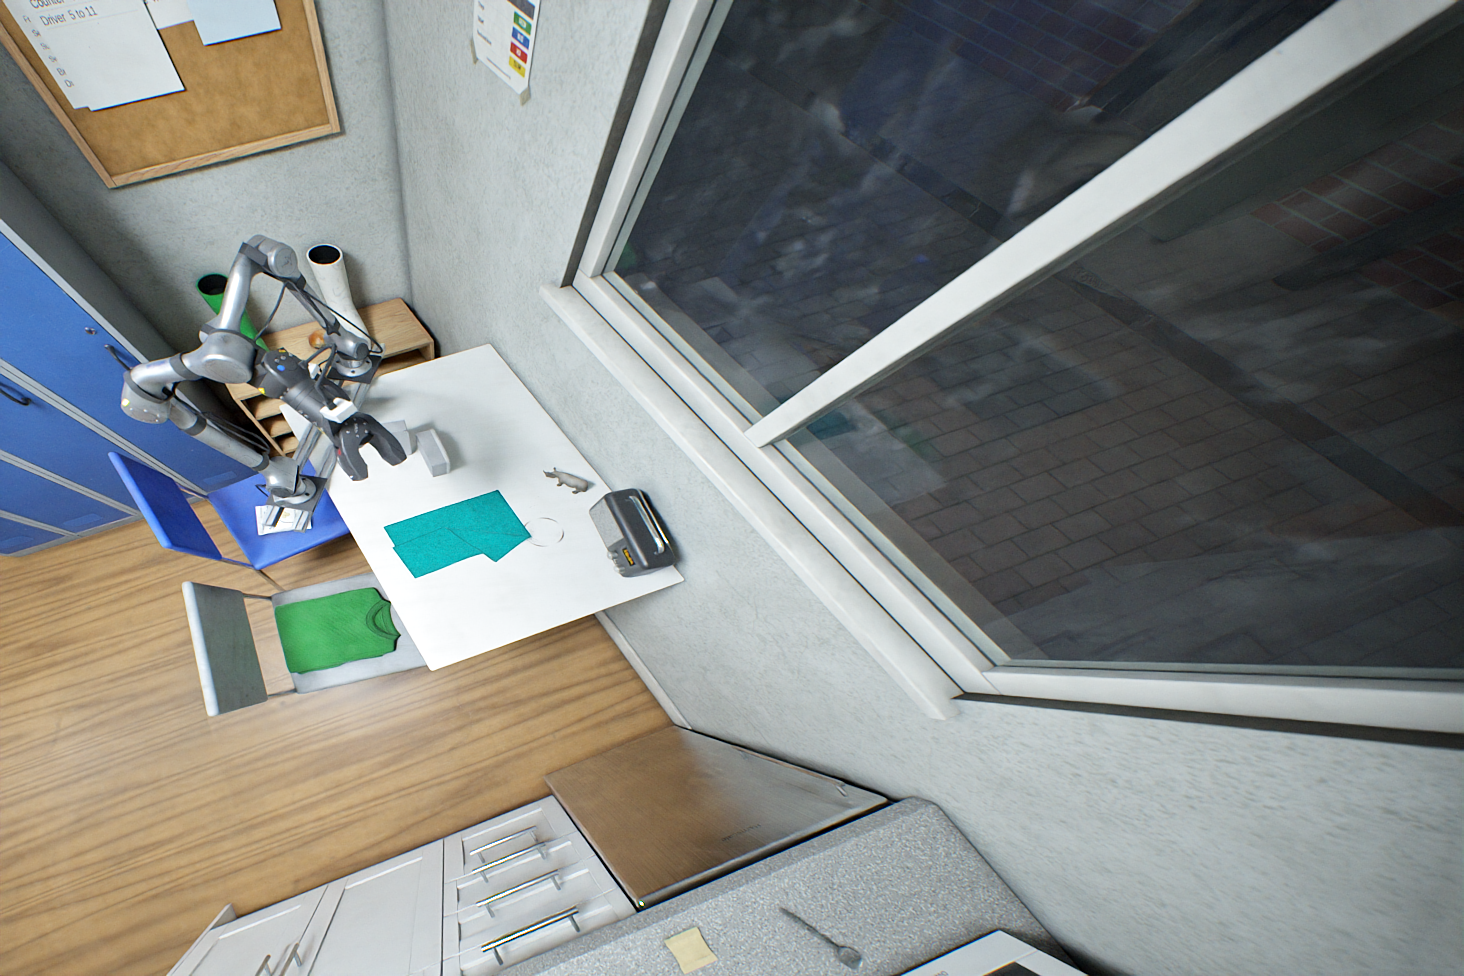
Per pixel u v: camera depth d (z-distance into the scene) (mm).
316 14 933
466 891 1080
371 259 1528
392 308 1707
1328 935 431
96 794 1618
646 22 538
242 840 1557
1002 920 712
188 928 1477
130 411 720
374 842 1544
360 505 1183
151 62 905
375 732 1663
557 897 937
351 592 1338
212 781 1622
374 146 1203
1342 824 387
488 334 1334
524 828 1300
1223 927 502
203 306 1482
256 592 1856
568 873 996
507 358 1308
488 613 1077
